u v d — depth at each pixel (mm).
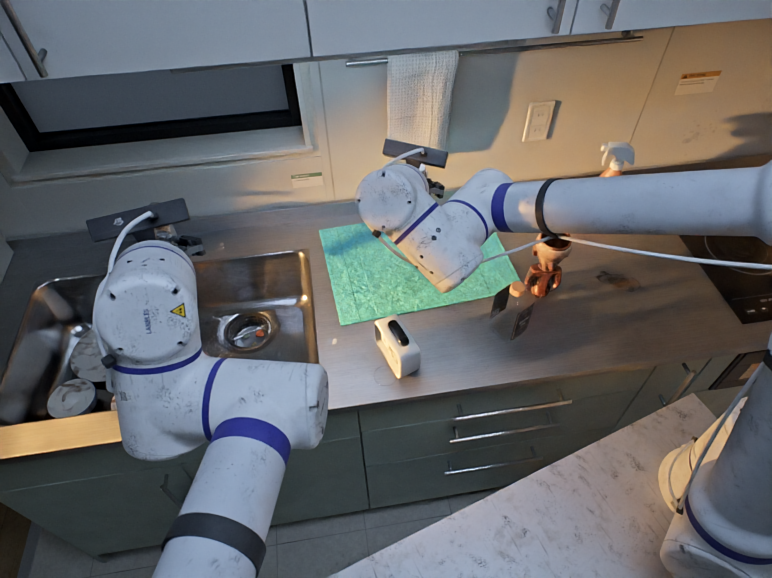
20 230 1476
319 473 1503
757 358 1384
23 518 1875
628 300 1392
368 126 1405
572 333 1326
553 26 880
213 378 608
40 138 1403
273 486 539
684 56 1400
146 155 1399
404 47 906
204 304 1606
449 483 1734
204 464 536
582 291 1412
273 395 596
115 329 551
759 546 779
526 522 1135
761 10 960
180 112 1432
